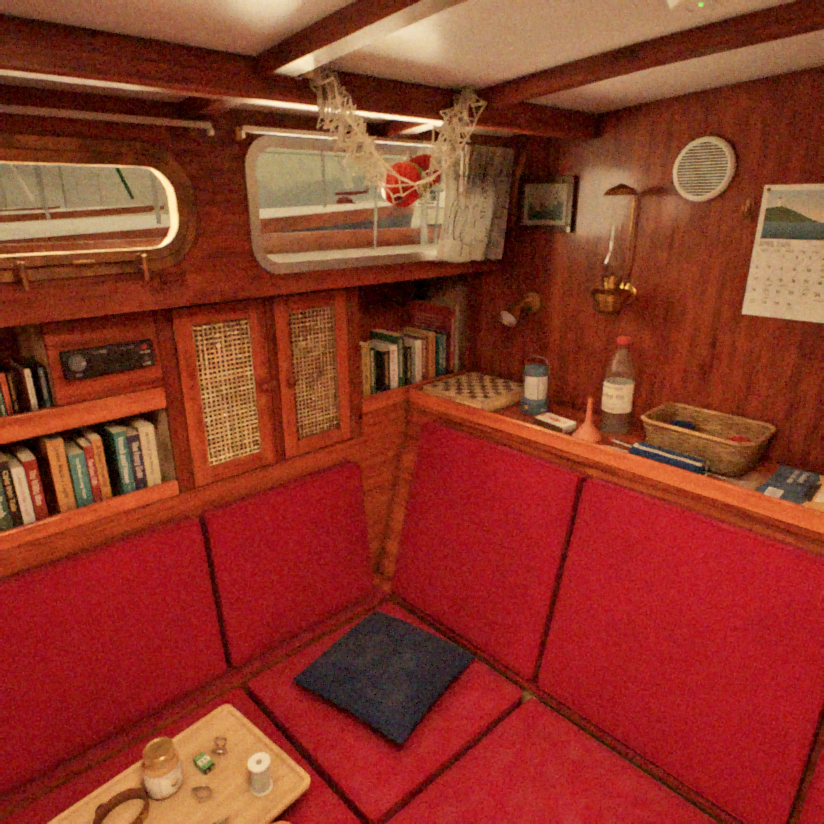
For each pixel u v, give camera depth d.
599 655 1.465
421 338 2.061
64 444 1.432
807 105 1.322
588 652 1.487
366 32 0.816
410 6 0.736
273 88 1.024
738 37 0.944
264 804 1.230
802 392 1.457
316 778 1.372
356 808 1.316
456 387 2.026
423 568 1.888
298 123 1.402
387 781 1.357
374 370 1.950
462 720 1.516
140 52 0.876
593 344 1.840
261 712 1.552
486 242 1.854
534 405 1.873
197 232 1.303
